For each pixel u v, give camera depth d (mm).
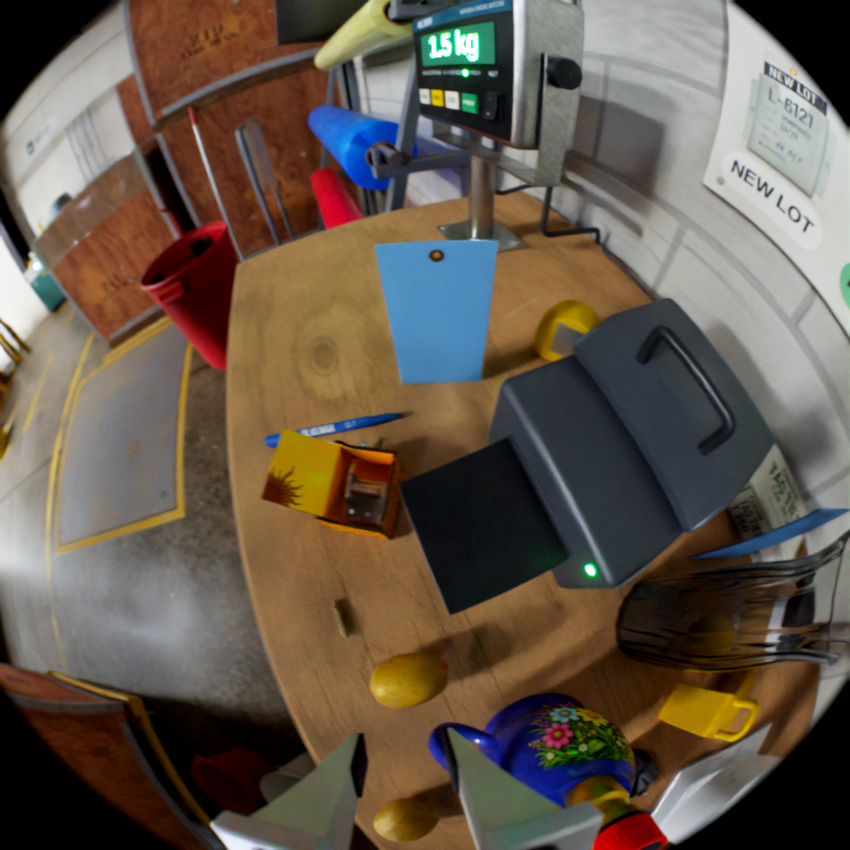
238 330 396
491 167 348
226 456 1311
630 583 207
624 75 212
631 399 170
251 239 1897
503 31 134
